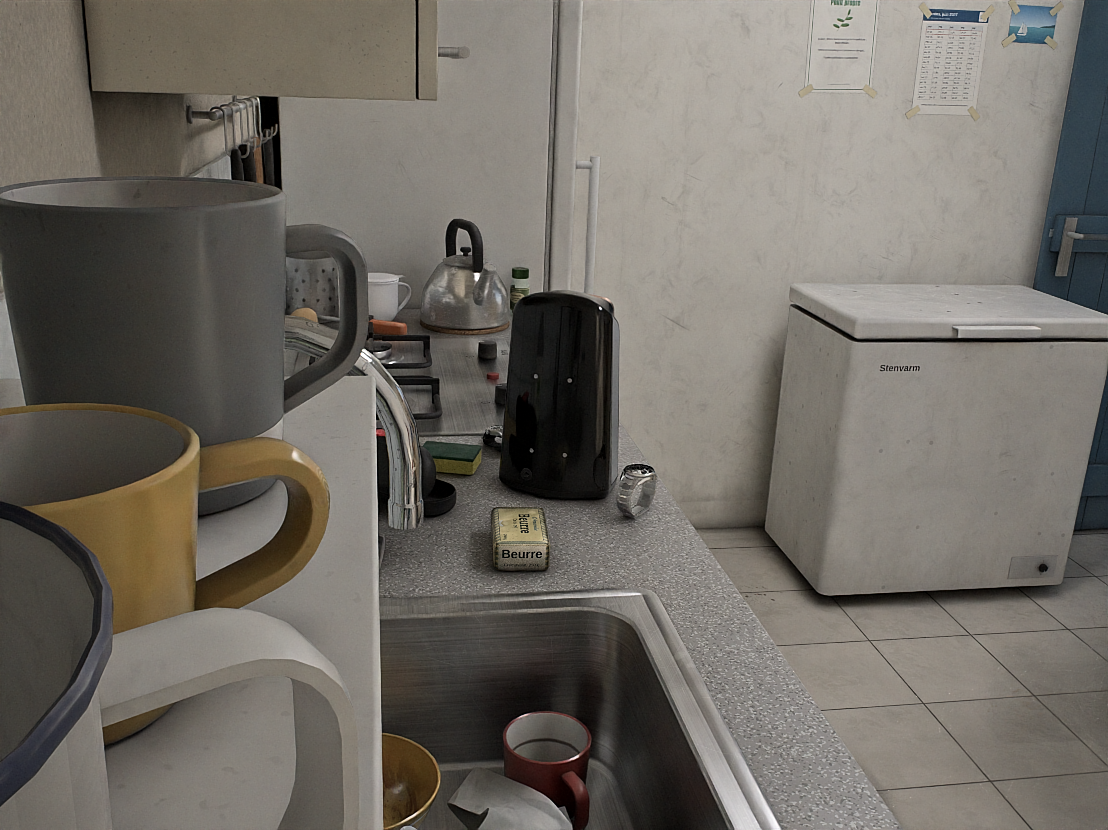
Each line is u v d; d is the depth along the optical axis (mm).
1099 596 3142
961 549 3016
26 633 118
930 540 2989
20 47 730
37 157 765
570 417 1311
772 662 991
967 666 2735
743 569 3228
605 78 2985
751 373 3351
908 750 2380
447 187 2302
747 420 3402
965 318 2788
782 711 914
